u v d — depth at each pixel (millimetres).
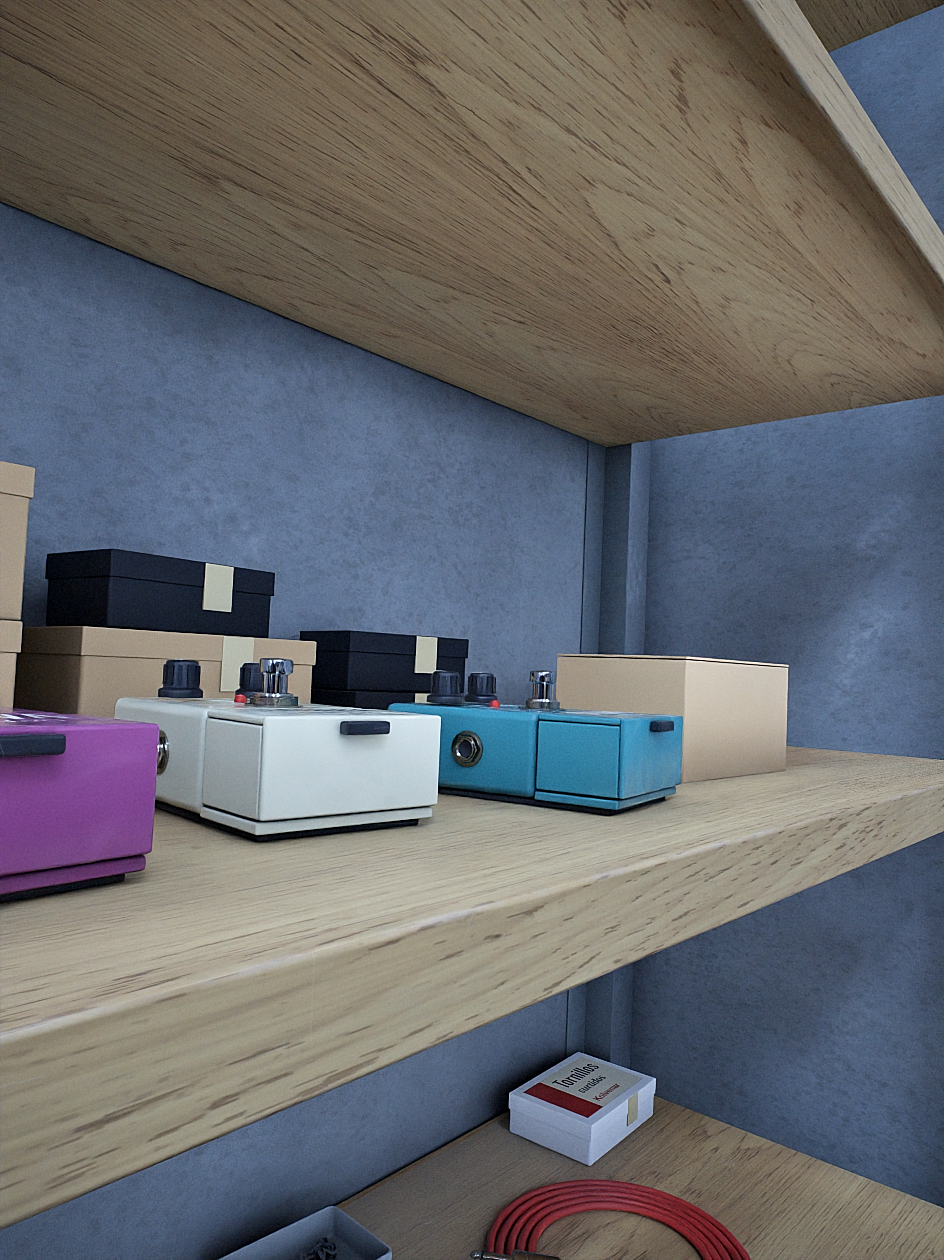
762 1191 730
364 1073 186
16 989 149
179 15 350
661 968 1009
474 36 355
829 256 524
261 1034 166
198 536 603
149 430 576
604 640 969
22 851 195
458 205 484
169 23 355
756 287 569
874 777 567
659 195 466
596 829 329
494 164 444
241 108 408
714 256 530
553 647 913
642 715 400
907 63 899
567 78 378
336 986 180
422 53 366
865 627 889
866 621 889
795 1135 900
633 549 1034
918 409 870
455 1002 207
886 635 875
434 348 701
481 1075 826
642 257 535
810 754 736
